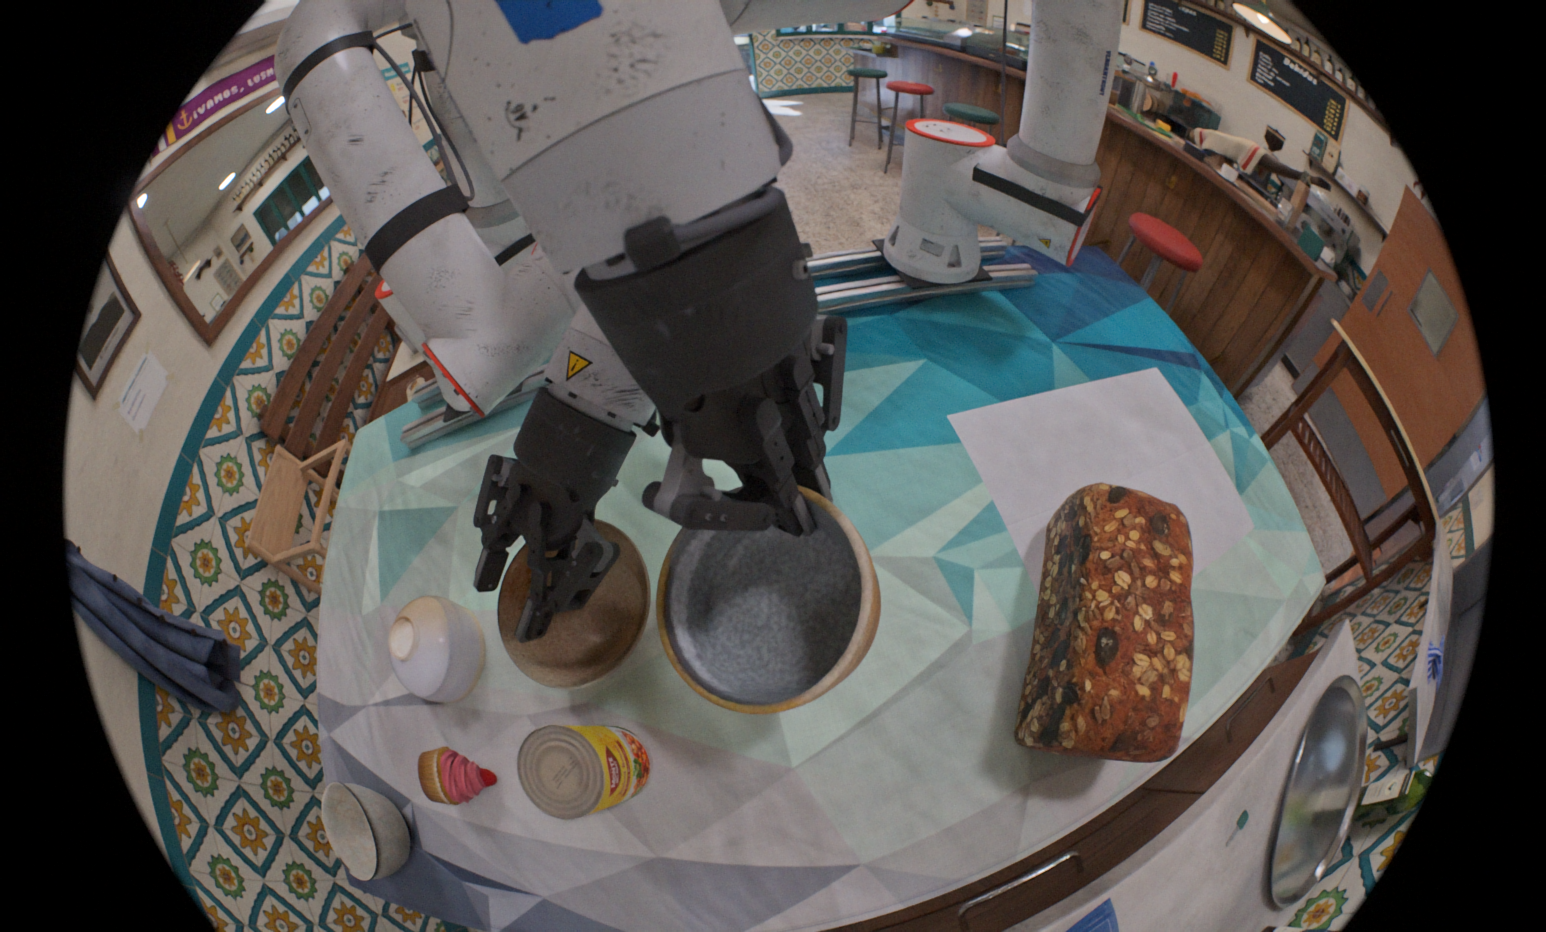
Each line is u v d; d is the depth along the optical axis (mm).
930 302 588
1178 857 209
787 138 108
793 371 170
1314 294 678
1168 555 266
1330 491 697
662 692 369
